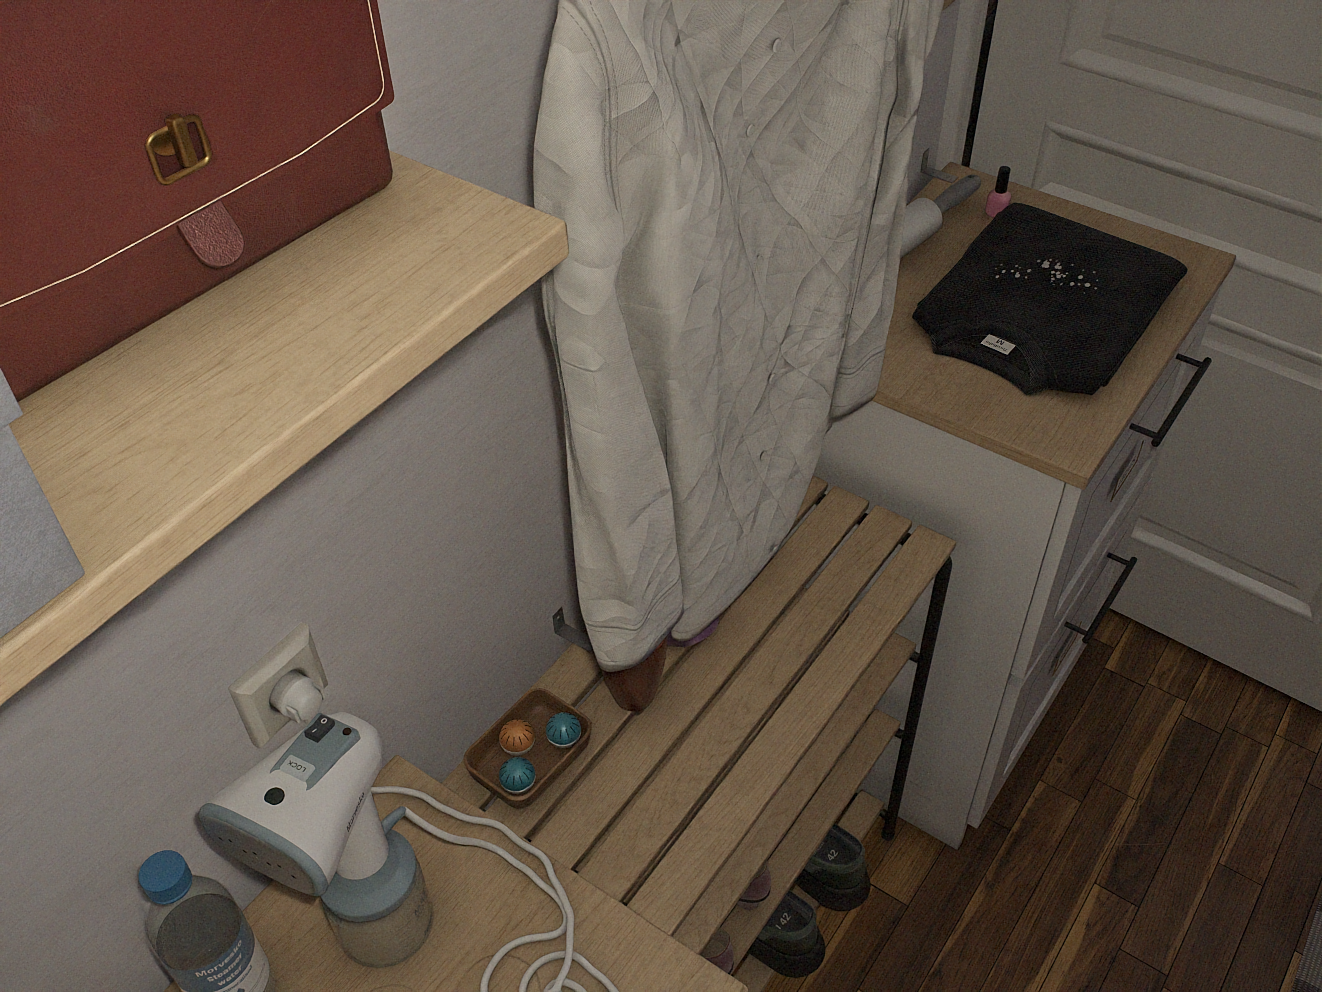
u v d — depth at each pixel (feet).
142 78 1.682
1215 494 6.867
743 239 3.326
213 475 1.688
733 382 3.539
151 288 1.861
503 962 3.663
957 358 5.166
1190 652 7.626
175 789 3.412
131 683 3.110
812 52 3.175
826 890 6.214
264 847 2.923
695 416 3.314
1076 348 5.058
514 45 3.316
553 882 3.798
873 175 3.729
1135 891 6.580
